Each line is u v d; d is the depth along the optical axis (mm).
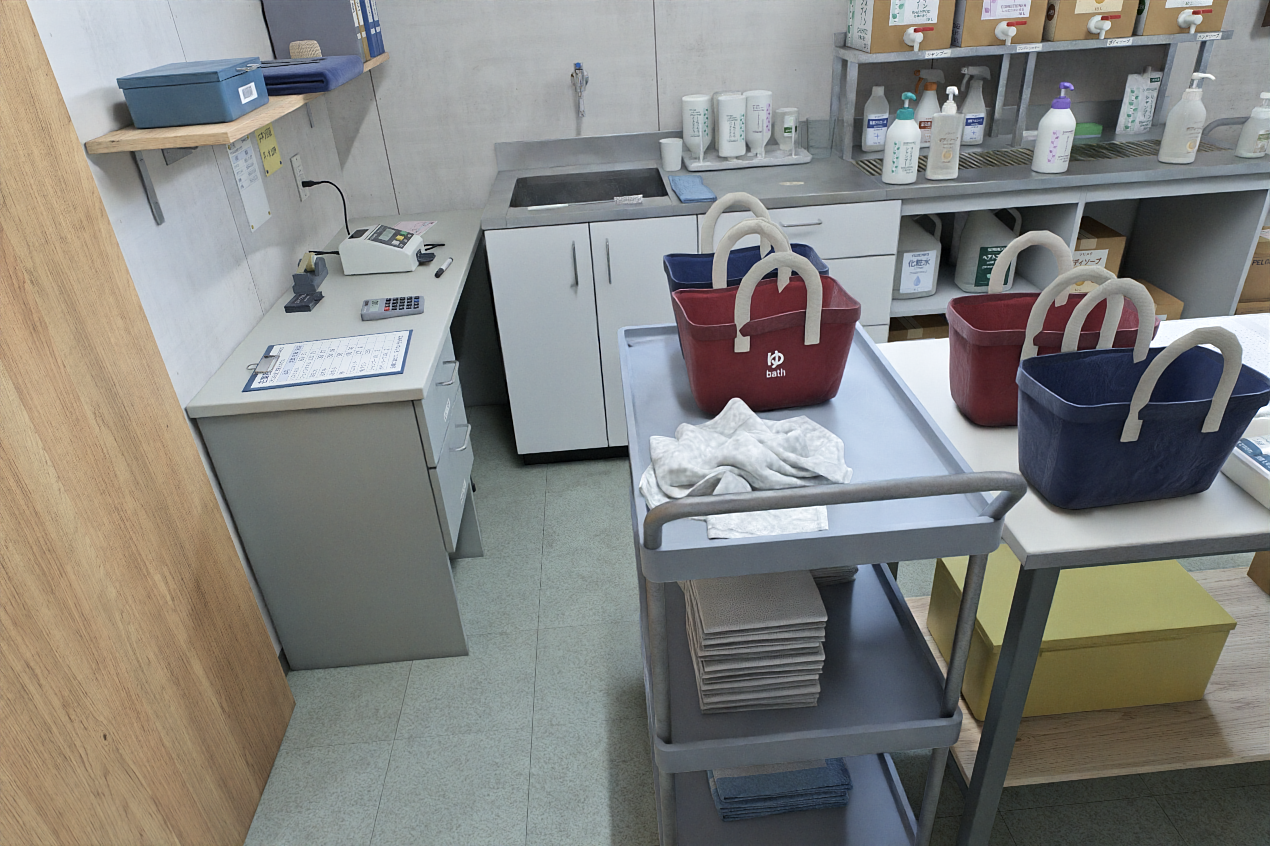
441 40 2548
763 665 1150
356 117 2643
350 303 2040
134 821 1246
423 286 2118
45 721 1076
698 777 1515
